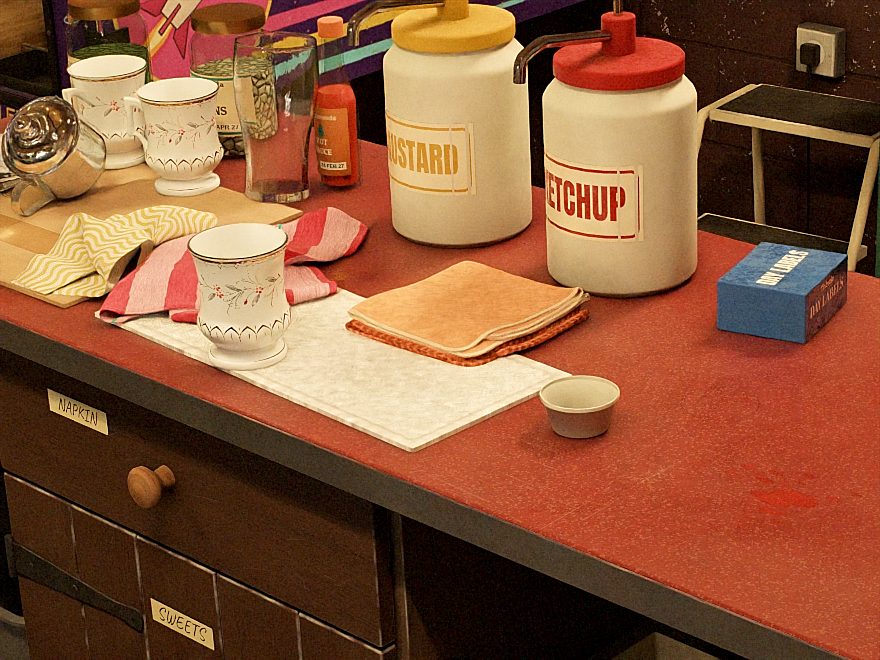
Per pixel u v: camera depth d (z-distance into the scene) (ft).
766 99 13.678
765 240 13.300
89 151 7.304
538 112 16.001
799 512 5.224
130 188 7.509
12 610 8.661
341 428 5.756
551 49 15.714
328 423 5.787
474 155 6.762
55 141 7.209
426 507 5.450
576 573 5.143
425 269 6.747
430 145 6.760
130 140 7.653
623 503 5.306
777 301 6.096
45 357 6.456
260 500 6.056
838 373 5.923
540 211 7.163
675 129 6.306
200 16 7.678
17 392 6.767
